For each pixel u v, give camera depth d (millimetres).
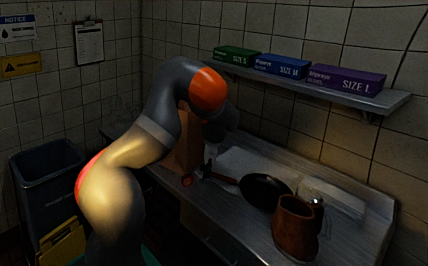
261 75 1204
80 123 2046
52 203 1602
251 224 1053
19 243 1941
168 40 1966
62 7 1765
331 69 1063
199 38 1732
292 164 1364
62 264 1395
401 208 1125
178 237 1702
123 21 2083
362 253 997
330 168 1236
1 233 1848
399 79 1026
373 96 948
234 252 1026
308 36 1222
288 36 1294
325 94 1008
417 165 1060
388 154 1096
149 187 2026
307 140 1307
